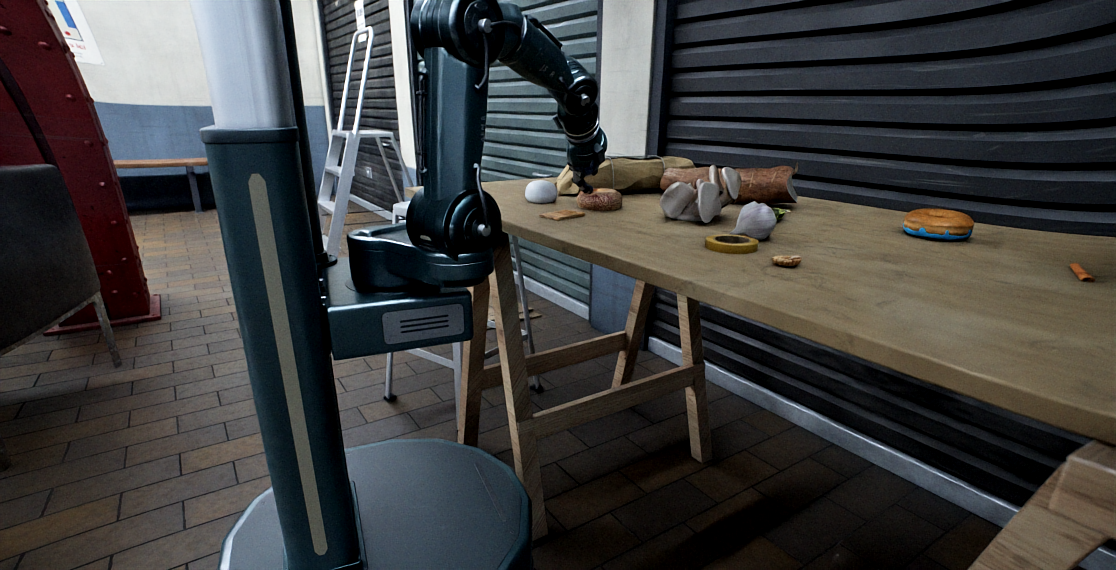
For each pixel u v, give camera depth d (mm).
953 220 858
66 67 2242
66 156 2301
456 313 833
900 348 482
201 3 608
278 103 665
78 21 4728
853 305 583
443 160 707
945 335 508
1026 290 637
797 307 576
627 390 1418
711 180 978
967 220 861
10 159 2241
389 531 979
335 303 777
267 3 633
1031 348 482
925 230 871
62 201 1875
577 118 899
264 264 699
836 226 968
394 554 929
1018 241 873
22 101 2226
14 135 2230
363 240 805
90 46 4784
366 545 947
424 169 722
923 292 626
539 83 822
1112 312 569
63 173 2310
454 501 1053
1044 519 461
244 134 645
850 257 769
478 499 1059
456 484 1100
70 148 2300
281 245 700
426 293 822
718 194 971
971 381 440
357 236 822
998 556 493
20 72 2201
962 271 709
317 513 834
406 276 791
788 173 1097
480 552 935
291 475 800
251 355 735
